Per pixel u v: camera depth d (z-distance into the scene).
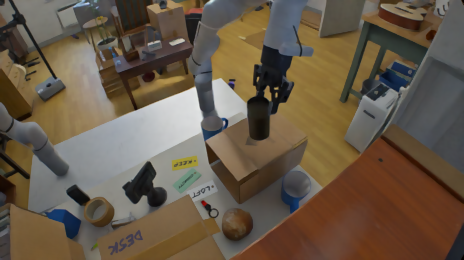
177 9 2.290
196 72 1.054
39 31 3.823
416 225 0.181
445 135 0.960
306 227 0.197
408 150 0.236
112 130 1.222
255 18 3.800
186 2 4.831
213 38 0.766
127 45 1.968
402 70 2.081
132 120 1.266
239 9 0.659
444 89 0.885
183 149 0.929
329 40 3.091
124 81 1.990
